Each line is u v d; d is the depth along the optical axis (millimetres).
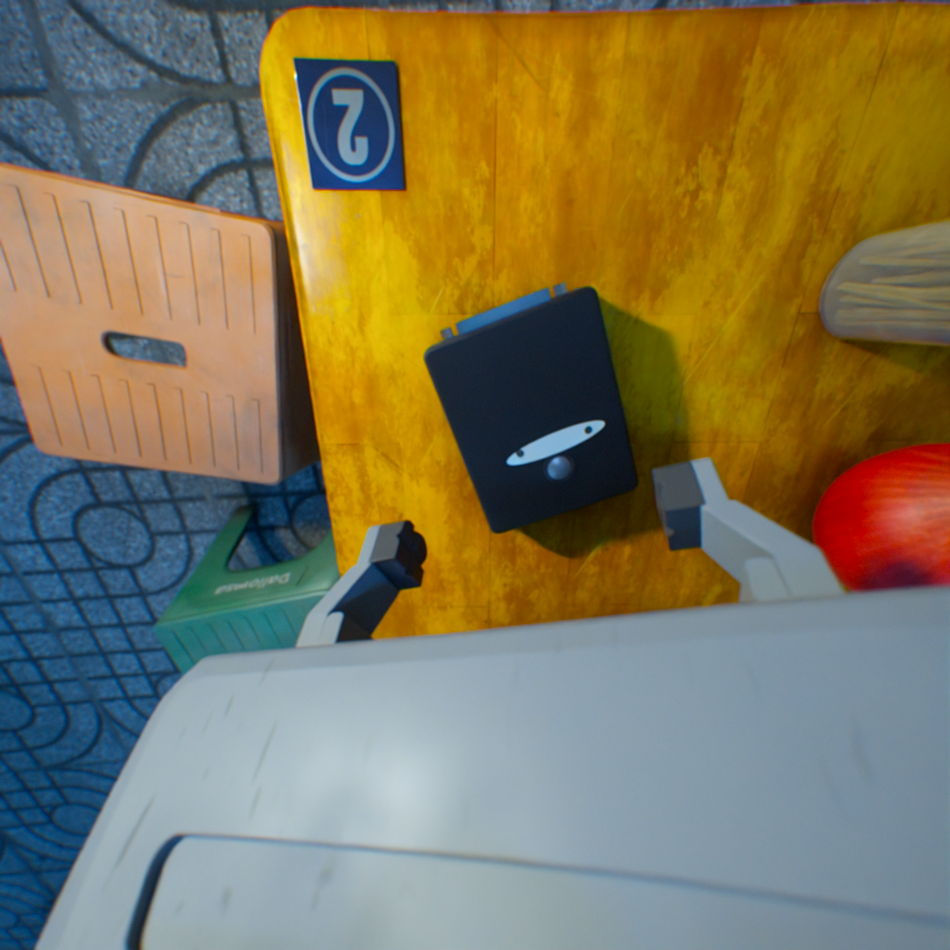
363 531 217
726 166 157
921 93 151
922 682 60
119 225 346
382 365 184
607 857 60
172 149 550
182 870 85
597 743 69
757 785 59
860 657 64
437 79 145
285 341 400
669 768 64
